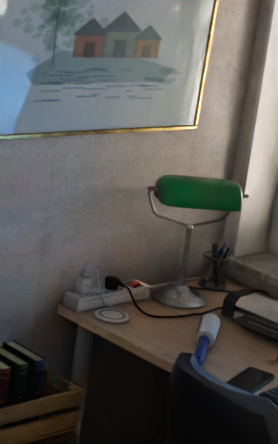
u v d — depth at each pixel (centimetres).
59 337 321.2
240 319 312.6
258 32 342.2
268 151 353.7
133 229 330.0
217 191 315.3
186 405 262.8
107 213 320.7
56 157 301.5
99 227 320.1
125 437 354.0
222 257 347.7
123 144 317.5
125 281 327.4
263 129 349.0
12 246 299.5
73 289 319.7
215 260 340.2
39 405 291.5
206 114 338.1
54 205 305.8
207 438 258.7
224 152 348.6
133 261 333.8
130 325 305.2
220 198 315.1
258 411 249.3
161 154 329.3
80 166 308.5
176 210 340.7
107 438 348.1
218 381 256.5
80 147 306.5
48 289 313.0
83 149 307.5
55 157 301.3
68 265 315.8
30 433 292.1
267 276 342.9
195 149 339.0
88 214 315.6
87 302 310.5
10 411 284.8
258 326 309.2
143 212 330.9
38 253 306.6
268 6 338.6
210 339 294.1
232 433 252.5
